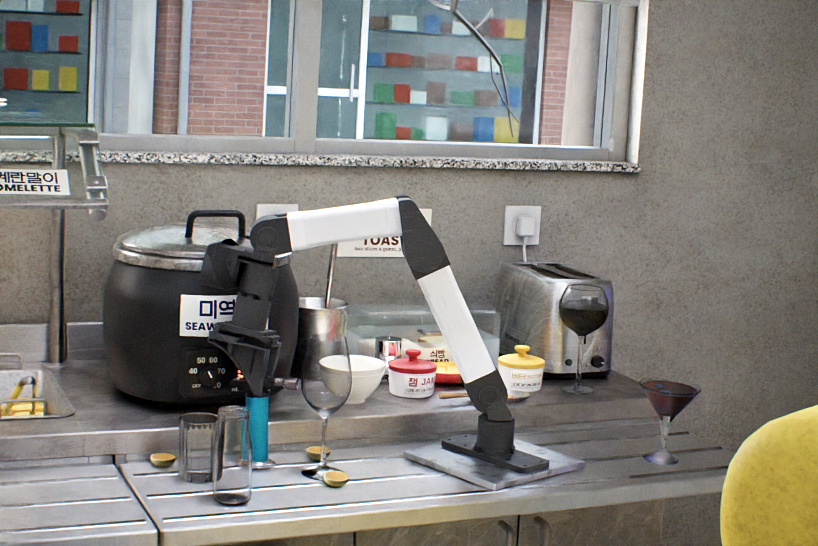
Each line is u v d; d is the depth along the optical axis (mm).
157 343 2229
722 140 3219
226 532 1907
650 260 3189
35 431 2106
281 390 2383
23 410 2376
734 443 3404
